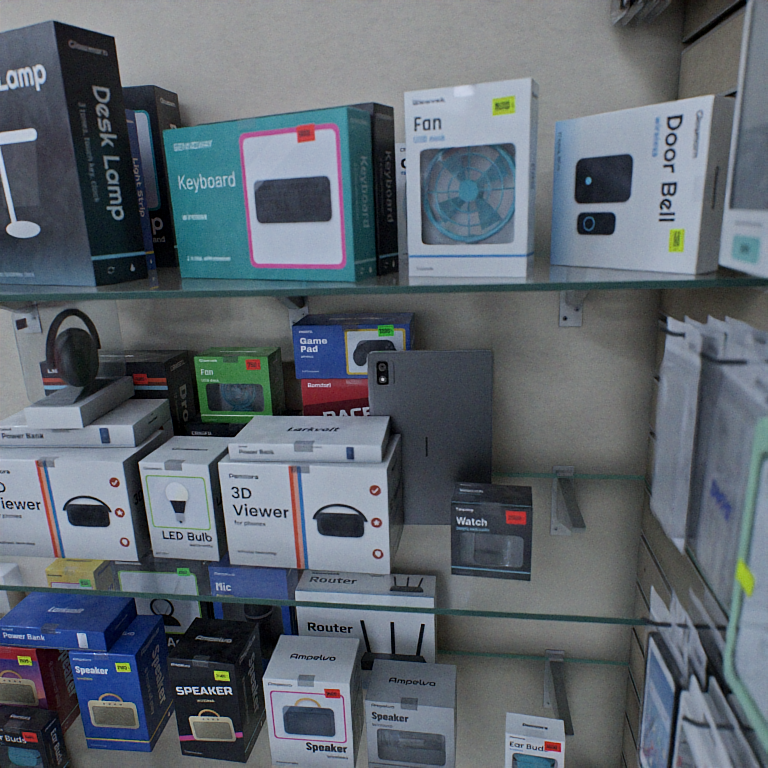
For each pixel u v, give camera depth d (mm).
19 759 864
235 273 680
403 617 967
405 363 775
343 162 584
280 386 923
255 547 748
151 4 872
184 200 687
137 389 919
